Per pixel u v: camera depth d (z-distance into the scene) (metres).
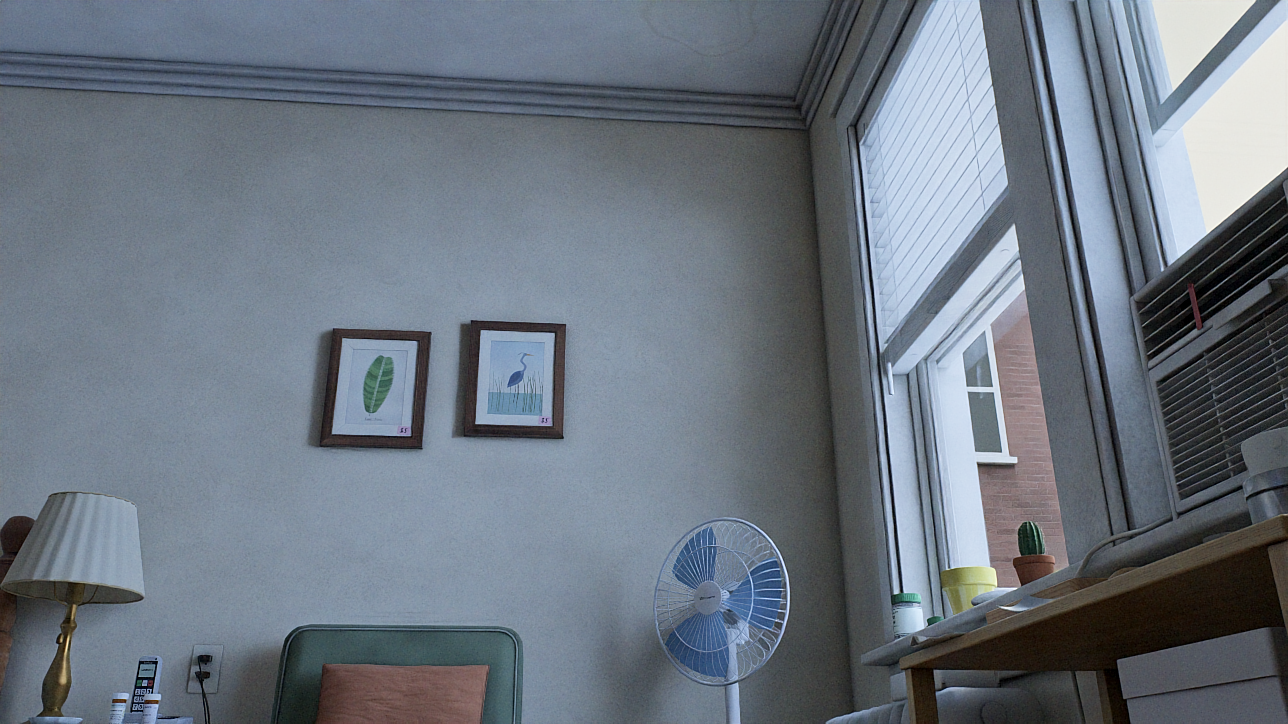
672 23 3.050
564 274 3.114
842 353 2.933
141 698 2.428
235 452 2.816
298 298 3.002
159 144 3.145
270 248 3.052
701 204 3.252
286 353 2.936
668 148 3.318
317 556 2.734
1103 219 1.658
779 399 3.030
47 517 2.435
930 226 2.336
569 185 3.232
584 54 3.176
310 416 2.874
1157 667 0.835
